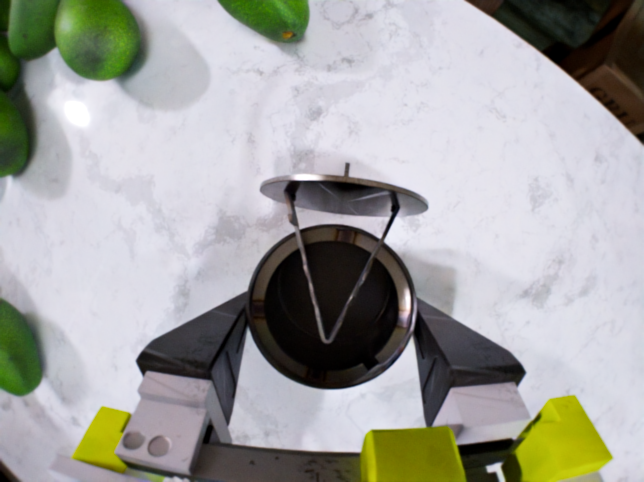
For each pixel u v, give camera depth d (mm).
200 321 113
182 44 194
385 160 184
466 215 181
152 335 196
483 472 88
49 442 207
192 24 193
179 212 194
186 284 194
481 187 180
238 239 191
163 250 195
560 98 175
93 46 149
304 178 93
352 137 186
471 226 181
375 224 185
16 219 206
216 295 192
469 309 181
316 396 188
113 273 198
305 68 188
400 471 59
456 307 182
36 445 208
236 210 191
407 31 183
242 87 191
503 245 179
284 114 189
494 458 80
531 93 177
